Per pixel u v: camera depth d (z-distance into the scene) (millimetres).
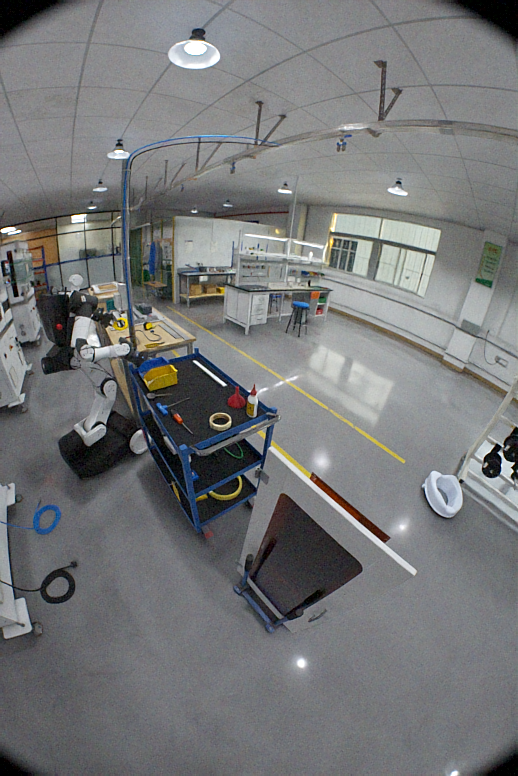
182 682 648
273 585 887
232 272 5839
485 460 1632
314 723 493
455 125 494
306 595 701
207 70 784
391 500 1678
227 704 580
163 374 1335
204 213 9154
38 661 487
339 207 5262
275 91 1058
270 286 4255
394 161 1914
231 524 1464
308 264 4784
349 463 1994
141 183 3909
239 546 1342
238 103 1272
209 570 1192
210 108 1348
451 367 4323
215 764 293
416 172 1985
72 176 2555
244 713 546
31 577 856
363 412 2644
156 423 1503
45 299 982
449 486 1691
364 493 1735
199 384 1325
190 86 968
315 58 610
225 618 970
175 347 1819
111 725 358
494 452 1551
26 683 349
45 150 1389
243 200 6251
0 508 967
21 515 1152
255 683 685
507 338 3338
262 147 1408
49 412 2073
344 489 1763
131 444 1738
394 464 2005
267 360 3475
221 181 4168
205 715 518
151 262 6000
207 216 9321
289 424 2361
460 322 3879
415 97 715
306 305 4173
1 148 897
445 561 1205
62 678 472
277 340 4173
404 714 445
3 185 1767
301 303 4244
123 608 908
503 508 1511
